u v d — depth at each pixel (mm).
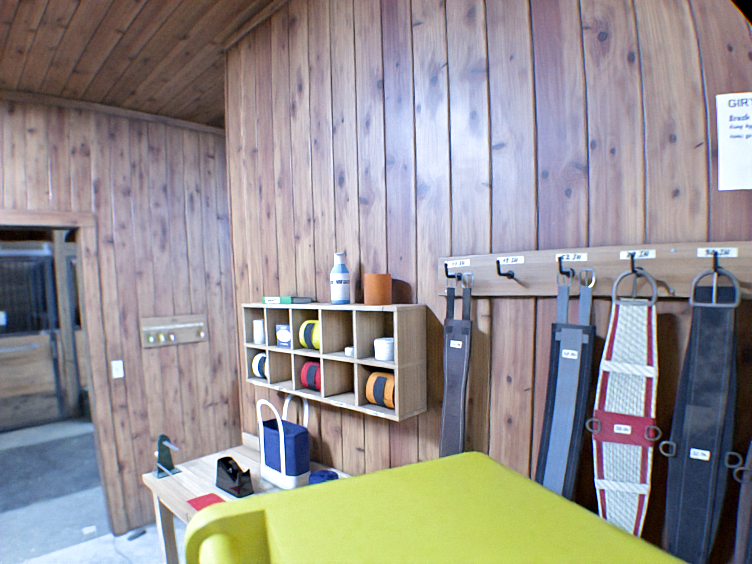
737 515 824
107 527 3008
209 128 3165
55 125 2448
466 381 1218
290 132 1755
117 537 2882
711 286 791
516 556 600
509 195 1132
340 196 1584
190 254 3167
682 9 776
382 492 817
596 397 972
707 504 816
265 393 2097
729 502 836
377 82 1401
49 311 5400
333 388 1574
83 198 2617
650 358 886
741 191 770
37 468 4028
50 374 5461
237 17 1834
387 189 1424
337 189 1592
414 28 1272
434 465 927
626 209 936
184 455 3241
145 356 2988
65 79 2220
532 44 1036
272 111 1829
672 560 549
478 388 1264
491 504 752
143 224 2907
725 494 796
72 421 5621
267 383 1808
